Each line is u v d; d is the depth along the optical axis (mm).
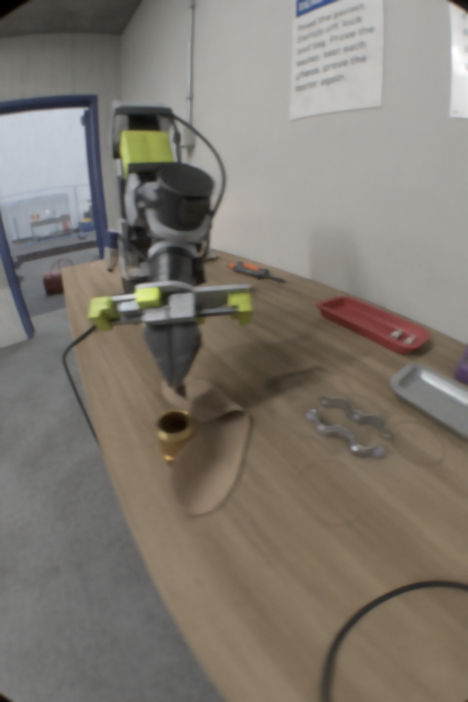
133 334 445
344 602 135
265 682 95
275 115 657
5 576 645
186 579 151
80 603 643
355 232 614
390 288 588
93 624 592
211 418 269
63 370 1787
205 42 725
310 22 415
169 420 241
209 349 408
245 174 860
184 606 135
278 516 194
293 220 765
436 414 262
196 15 681
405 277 547
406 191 472
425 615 117
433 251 474
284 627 124
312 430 273
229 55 674
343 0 319
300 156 654
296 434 269
